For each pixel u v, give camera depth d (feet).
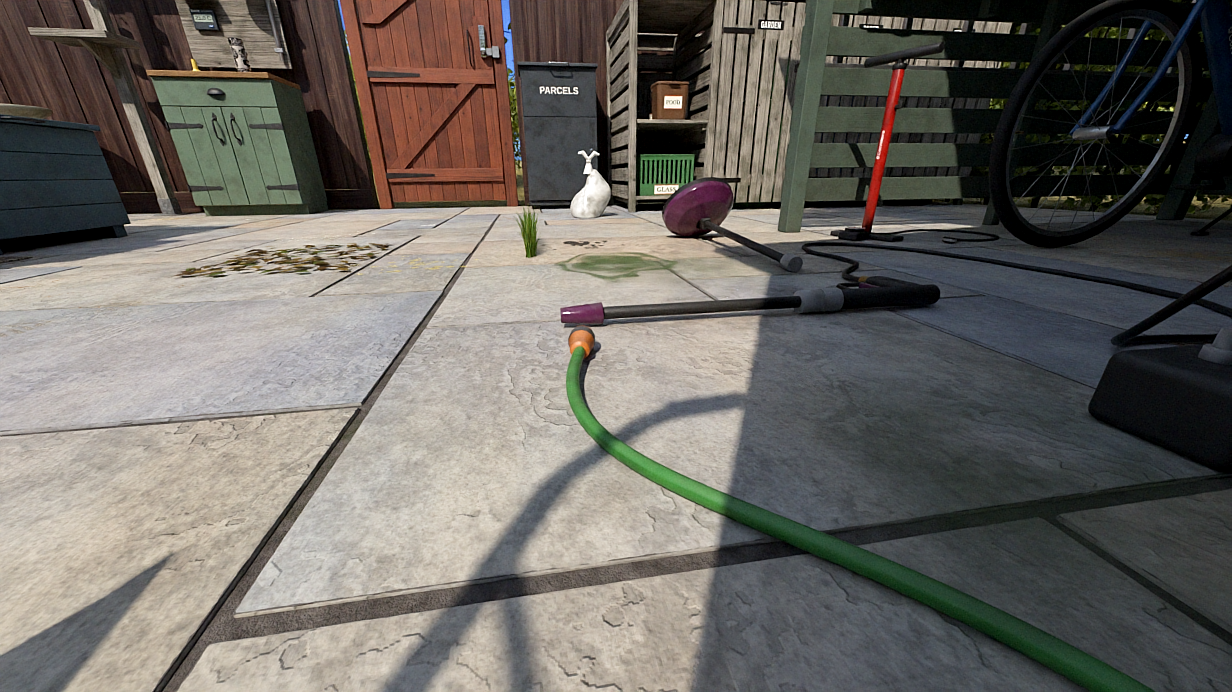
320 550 1.033
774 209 10.505
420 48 10.819
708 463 1.325
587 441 1.441
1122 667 0.771
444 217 9.349
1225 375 1.262
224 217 9.880
